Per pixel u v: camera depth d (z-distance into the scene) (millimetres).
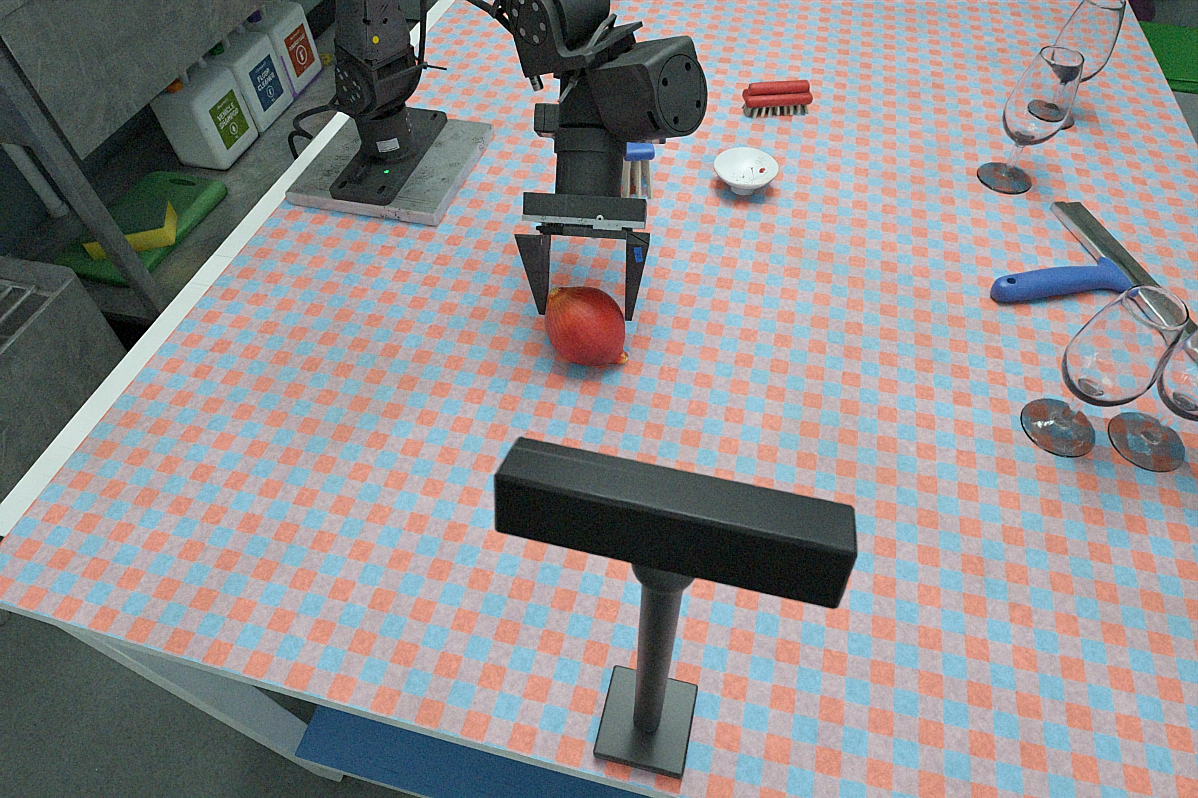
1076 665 503
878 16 1124
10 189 1739
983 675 501
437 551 564
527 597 540
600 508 242
